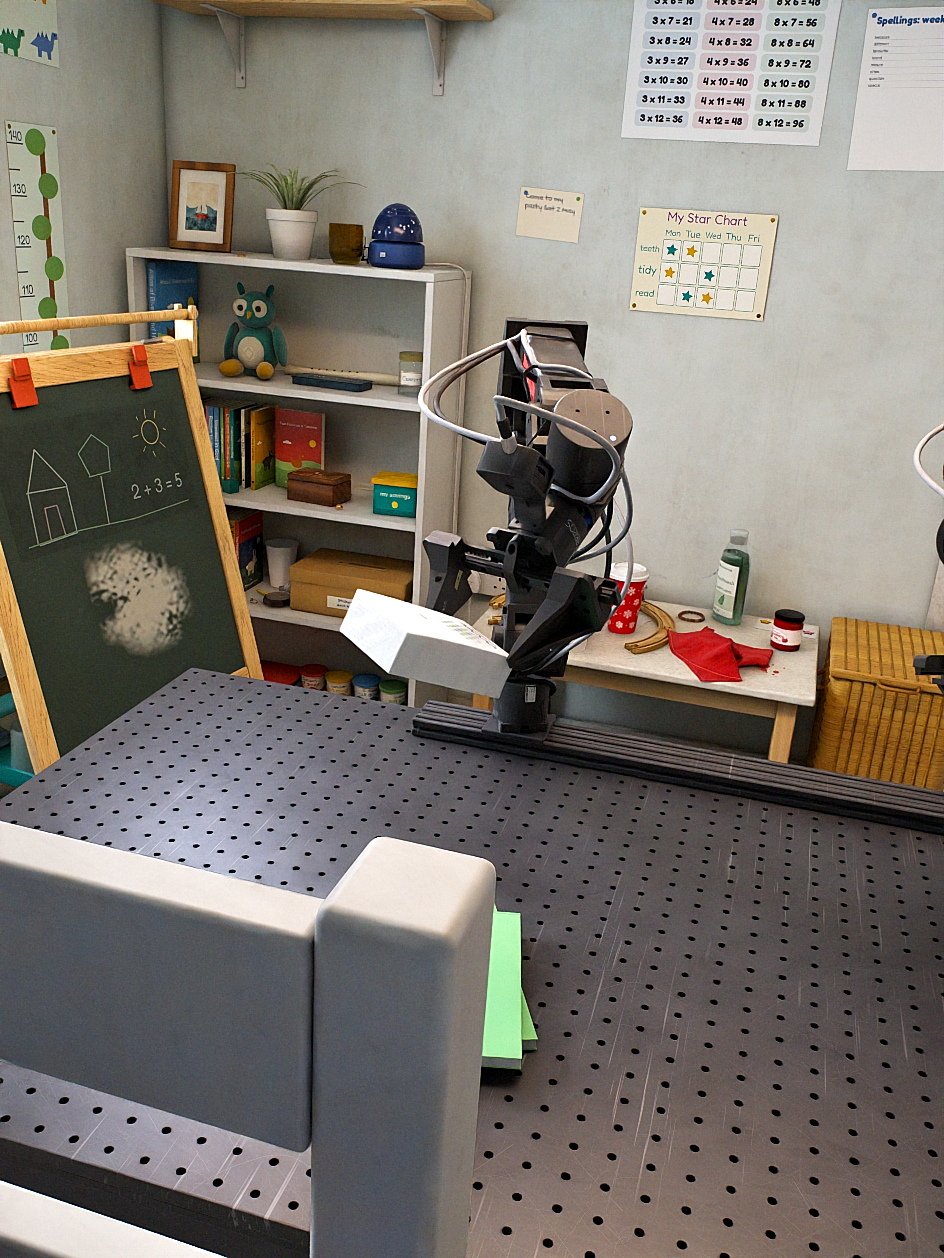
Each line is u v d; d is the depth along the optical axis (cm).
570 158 250.6
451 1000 29.2
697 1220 67.5
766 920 97.1
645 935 93.9
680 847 107.5
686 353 256.4
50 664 174.2
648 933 94.2
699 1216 67.8
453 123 255.8
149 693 193.0
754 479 260.9
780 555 264.7
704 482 264.6
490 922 32.2
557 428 85.1
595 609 84.0
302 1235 65.4
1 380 167.4
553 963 89.7
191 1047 32.2
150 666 193.5
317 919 29.4
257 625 312.6
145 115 268.5
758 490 261.4
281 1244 66.3
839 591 263.2
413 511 264.7
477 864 31.7
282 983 30.3
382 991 29.4
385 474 267.7
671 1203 68.6
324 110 263.7
